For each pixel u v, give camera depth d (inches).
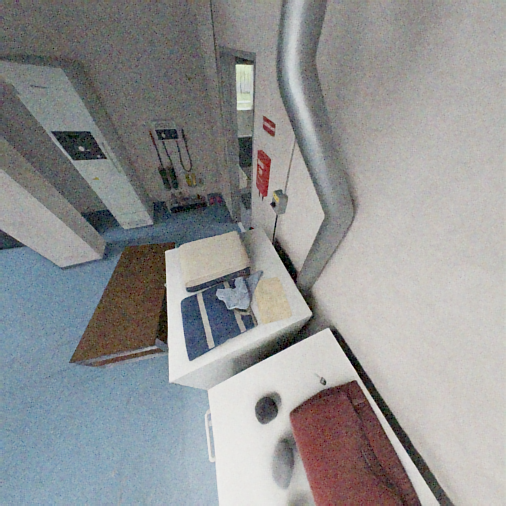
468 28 13.87
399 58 17.54
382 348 27.36
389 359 26.73
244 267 38.10
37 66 63.65
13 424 58.89
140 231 115.81
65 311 80.70
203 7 70.63
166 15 80.55
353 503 20.15
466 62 14.15
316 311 43.34
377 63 19.23
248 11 40.78
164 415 59.99
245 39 44.86
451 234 16.78
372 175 22.06
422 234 18.76
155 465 53.65
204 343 30.04
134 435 57.16
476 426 19.39
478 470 20.55
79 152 80.98
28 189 67.96
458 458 22.00
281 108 36.85
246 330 32.25
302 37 14.91
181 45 87.23
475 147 14.47
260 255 44.63
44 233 78.93
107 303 66.26
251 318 33.61
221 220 127.66
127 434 57.28
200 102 103.52
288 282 39.73
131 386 64.47
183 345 30.43
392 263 22.40
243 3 42.07
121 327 61.02
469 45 13.93
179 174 126.30
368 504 20.36
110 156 85.64
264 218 62.20
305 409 24.72
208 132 115.19
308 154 20.17
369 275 26.02
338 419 24.26
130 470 53.10
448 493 24.53
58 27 74.26
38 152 94.76
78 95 70.33
